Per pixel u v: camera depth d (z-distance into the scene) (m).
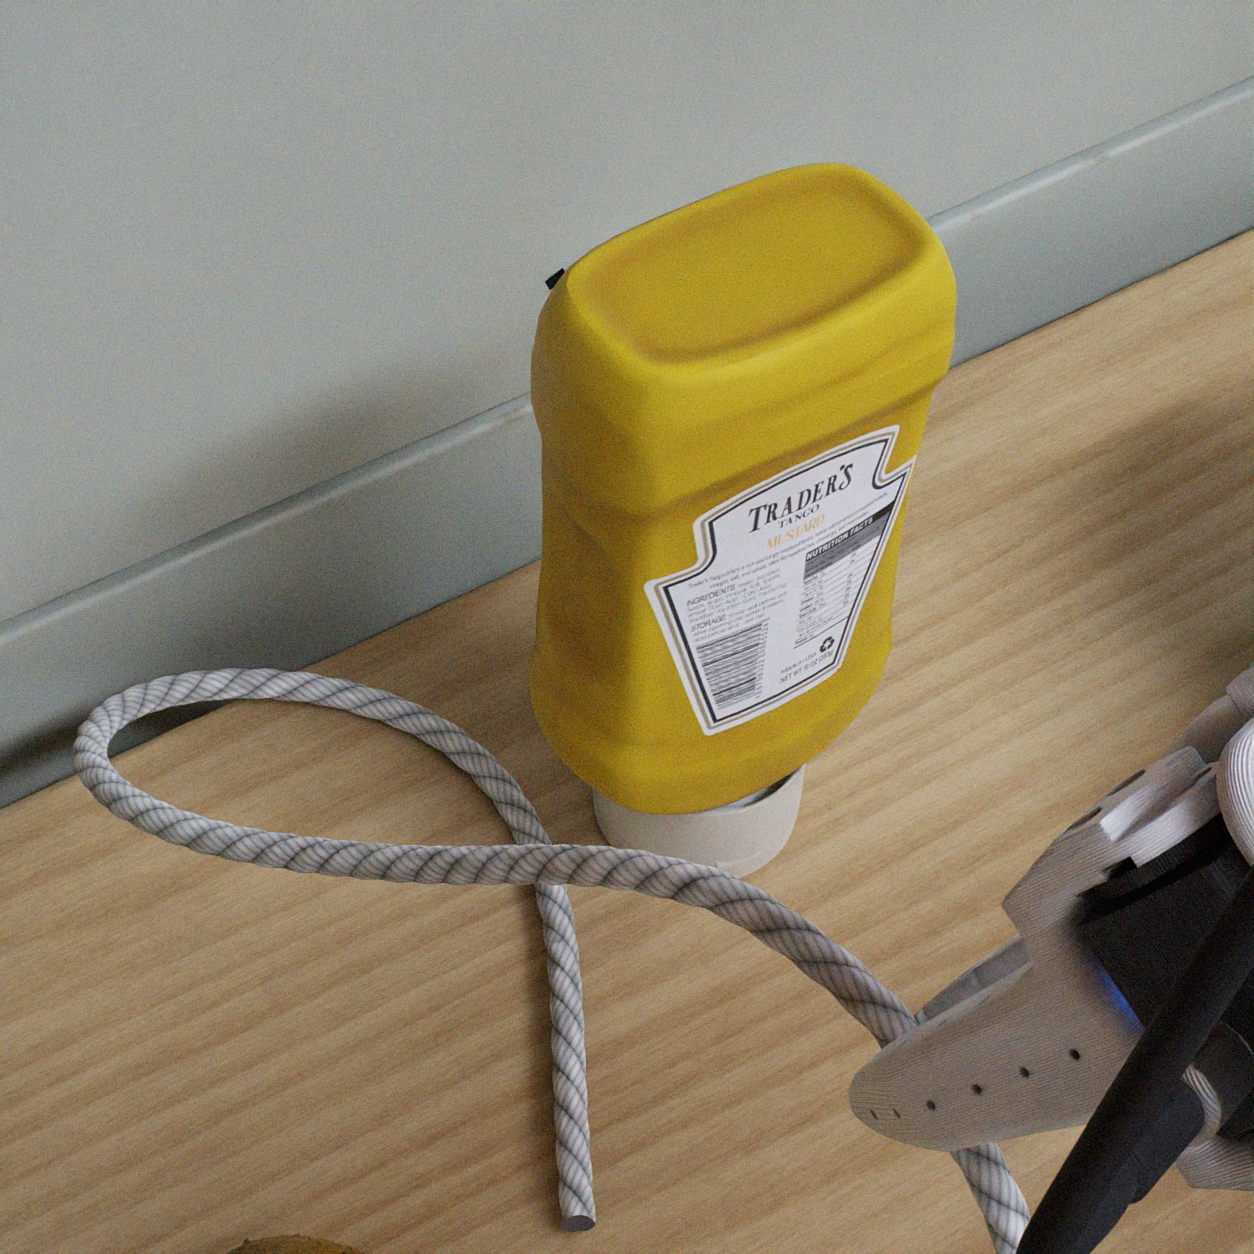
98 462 0.561
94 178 0.511
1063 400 0.660
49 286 0.523
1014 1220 0.396
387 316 0.581
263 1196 0.520
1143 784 0.328
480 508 0.641
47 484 0.557
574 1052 0.535
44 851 0.568
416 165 0.556
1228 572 0.627
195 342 0.554
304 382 0.580
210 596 0.608
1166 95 0.687
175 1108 0.531
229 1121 0.530
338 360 0.581
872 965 0.557
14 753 0.606
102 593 0.589
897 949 0.560
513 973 0.553
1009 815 0.582
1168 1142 0.308
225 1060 0.538
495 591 0.617
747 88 0.597
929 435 0.652
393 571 0.638
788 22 0.590
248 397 0.573
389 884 0.566
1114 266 0.724
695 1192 0.523
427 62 0.539
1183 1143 0.311
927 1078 0.366
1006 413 0.657
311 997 0.548
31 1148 0.525
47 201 0.509
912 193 0.655
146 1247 0.513
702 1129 0.532
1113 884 0.325
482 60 0.547
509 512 0.648
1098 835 0.323
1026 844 0.577
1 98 0.487
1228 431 0.655
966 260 0.685
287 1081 0.536
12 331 0.525
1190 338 0.675
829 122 0.620
